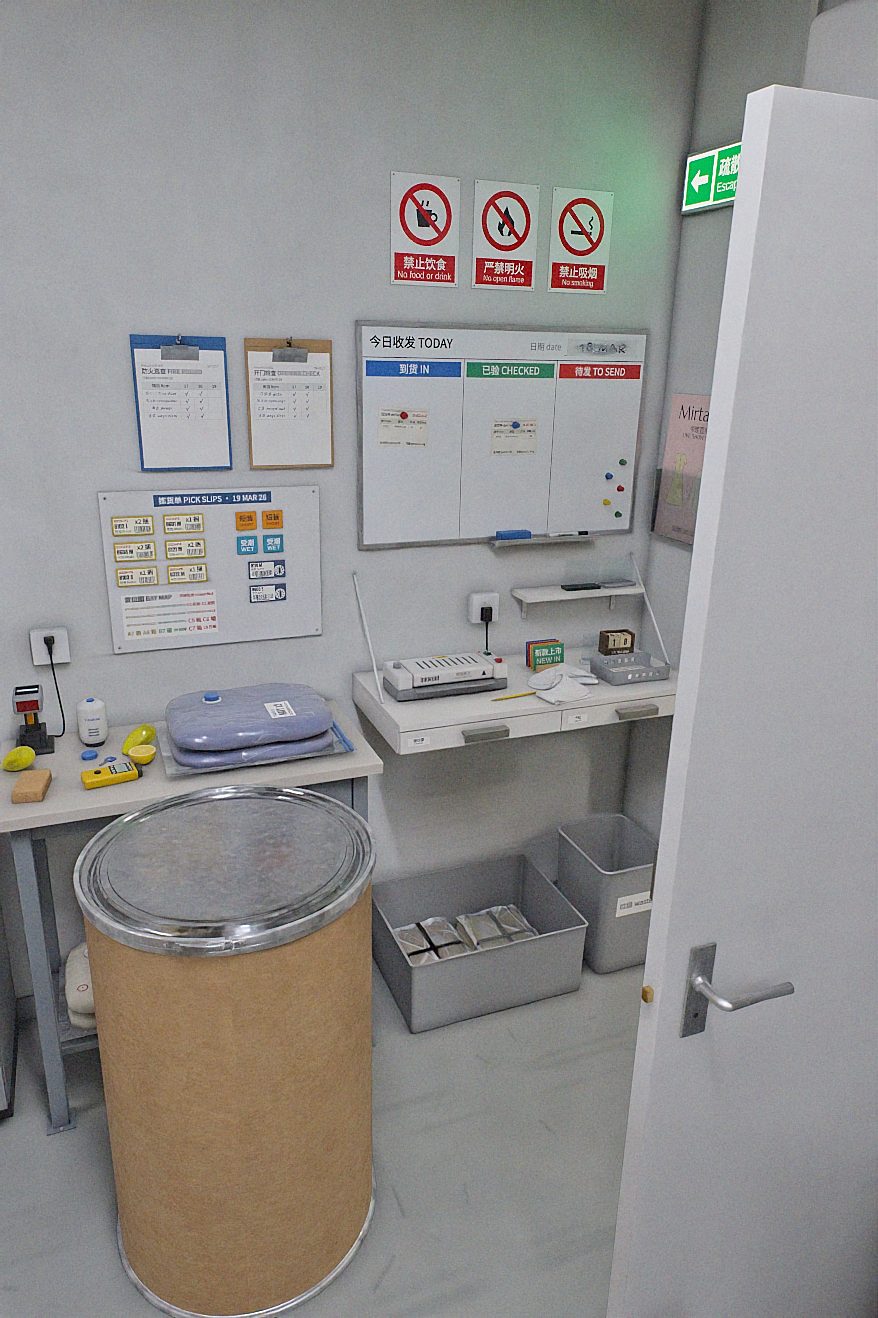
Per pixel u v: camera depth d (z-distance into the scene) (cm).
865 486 108.4
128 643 235.1
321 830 185.1
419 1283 187.9
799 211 93.4
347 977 170.1
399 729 226.4
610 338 258.8
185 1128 164.2
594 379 261.0
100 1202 204.2
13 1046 239.7
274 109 210.4
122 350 214.1
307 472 239.5
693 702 109.6
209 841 180.2
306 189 218.1
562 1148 220.2
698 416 258.2
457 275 237.9
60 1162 213.9
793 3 213.1
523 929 288.3
